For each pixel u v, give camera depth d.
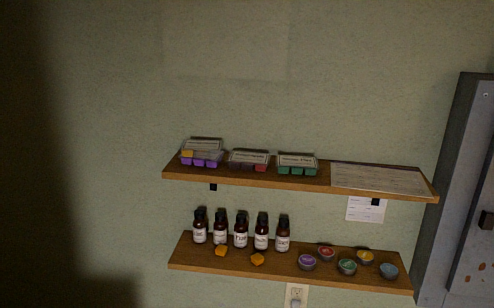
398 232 0.995
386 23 0.800
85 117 0.969
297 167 0.839
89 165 1.024
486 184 0.790
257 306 1.153
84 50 0.899
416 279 0.977
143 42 0.876
